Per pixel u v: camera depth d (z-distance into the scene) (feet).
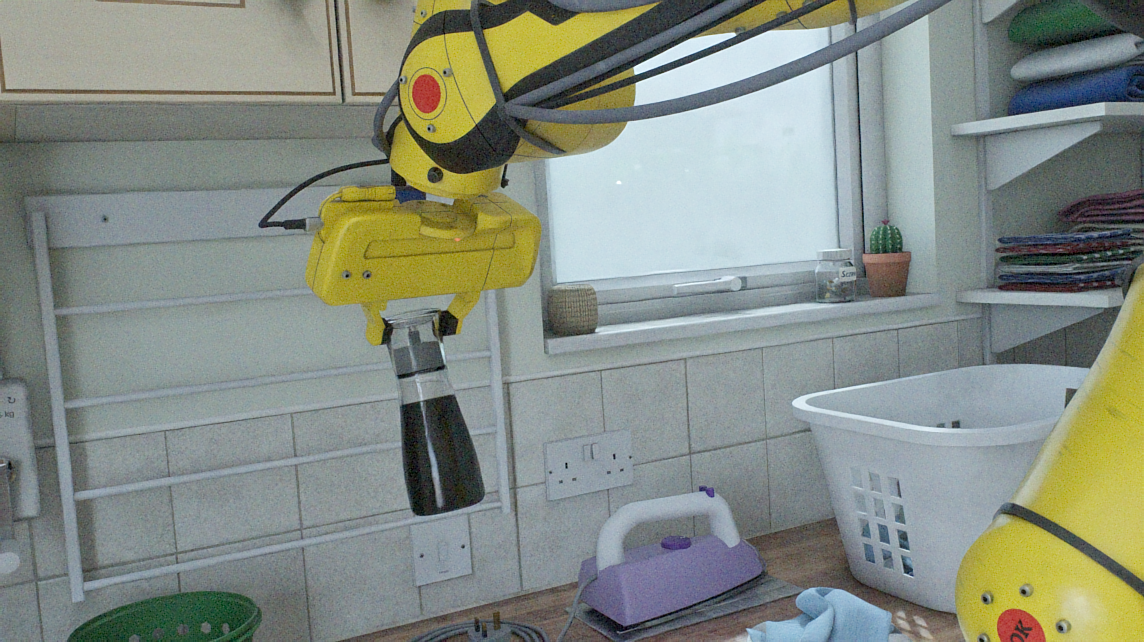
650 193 5.631
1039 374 5.424
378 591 4.503
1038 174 6.480
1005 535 1.607
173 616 3.926
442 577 4.612
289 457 4.290
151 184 3.986
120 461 3.977
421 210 2.675
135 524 4.013
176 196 3.961
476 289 2.834
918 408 5.268
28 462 3.606
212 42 3.075
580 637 4.277
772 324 5.445
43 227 3.707
